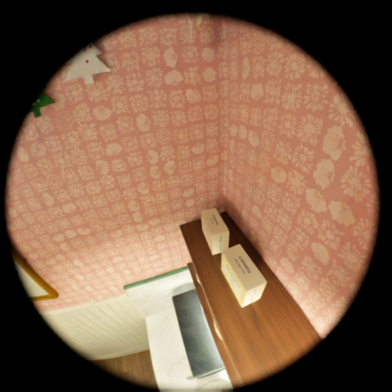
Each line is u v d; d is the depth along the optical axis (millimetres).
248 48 344
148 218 690
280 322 386
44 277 685
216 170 665
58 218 562
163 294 1036
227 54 429
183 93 477
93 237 655
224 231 531
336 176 249
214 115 543
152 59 404
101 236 665
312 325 366
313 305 358
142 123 489
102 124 455
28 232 546
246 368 315
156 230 740
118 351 1489
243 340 366
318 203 298
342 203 250
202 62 443
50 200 518
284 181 374
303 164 310
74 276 740
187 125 534
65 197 531
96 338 1183
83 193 546
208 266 547
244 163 520
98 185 549
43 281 681
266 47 294
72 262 690
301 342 336
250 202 545
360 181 210
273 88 323
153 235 751
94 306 904
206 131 565
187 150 582
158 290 992
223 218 726
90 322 1011
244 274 408
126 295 919
